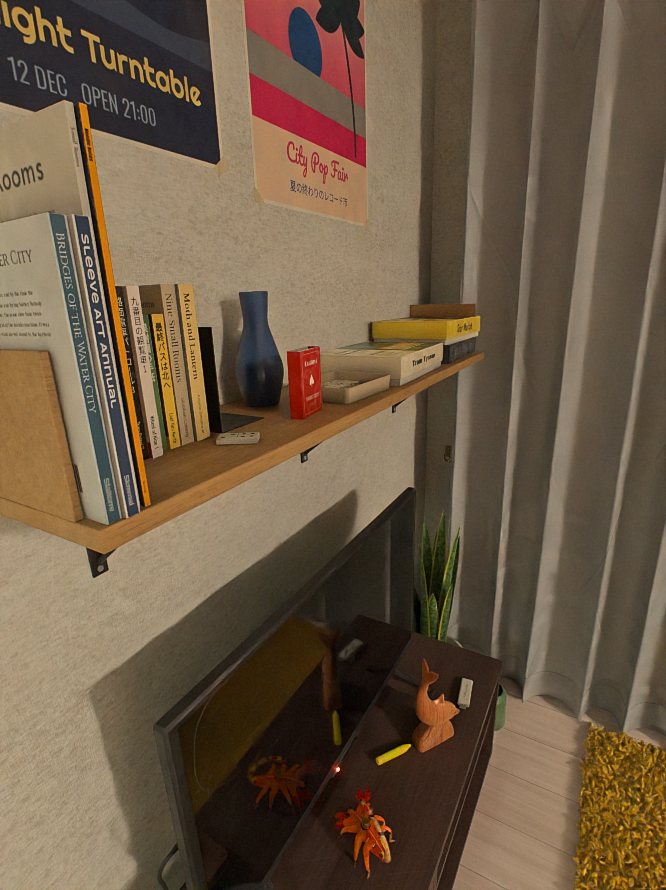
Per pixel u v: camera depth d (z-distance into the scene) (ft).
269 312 2.744
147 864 2.435
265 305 2.286
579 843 3.761
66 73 1.611
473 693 3.623
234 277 2.460
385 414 4.395
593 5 3.439
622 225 3.754
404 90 3.899
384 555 3.133
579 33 3.561
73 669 1.932
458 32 4.233
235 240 2.431
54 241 0.970
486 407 4.719
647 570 4.317
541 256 4.108
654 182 3.493
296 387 2.075
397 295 4.294
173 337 1.694
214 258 2.322
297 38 2.640
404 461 4.987
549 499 4.407
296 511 3.269
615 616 4.662
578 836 3.855
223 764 1.884
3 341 1.171
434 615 4.698
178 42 1.979
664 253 3.647
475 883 3.572
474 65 3.776
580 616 4.745
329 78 2.955
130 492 1.196
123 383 1.160
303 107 2.767
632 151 3.594
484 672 3.821
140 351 1.556
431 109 4.444
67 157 1.005
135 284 1.961
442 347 3.485
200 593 2.537
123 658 2.146
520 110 3.882
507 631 5.284
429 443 5.527
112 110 1.771
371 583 2.998
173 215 2.080
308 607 2.328
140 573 2.172
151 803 2.409
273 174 2.614
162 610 2.317
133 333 1.524
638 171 3.599
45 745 1.863
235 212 2.405
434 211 4.778
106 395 1.104
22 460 1.229
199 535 2.476
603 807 4.051
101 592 2.004
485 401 4.705
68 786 1.975
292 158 2.740
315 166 2.946
